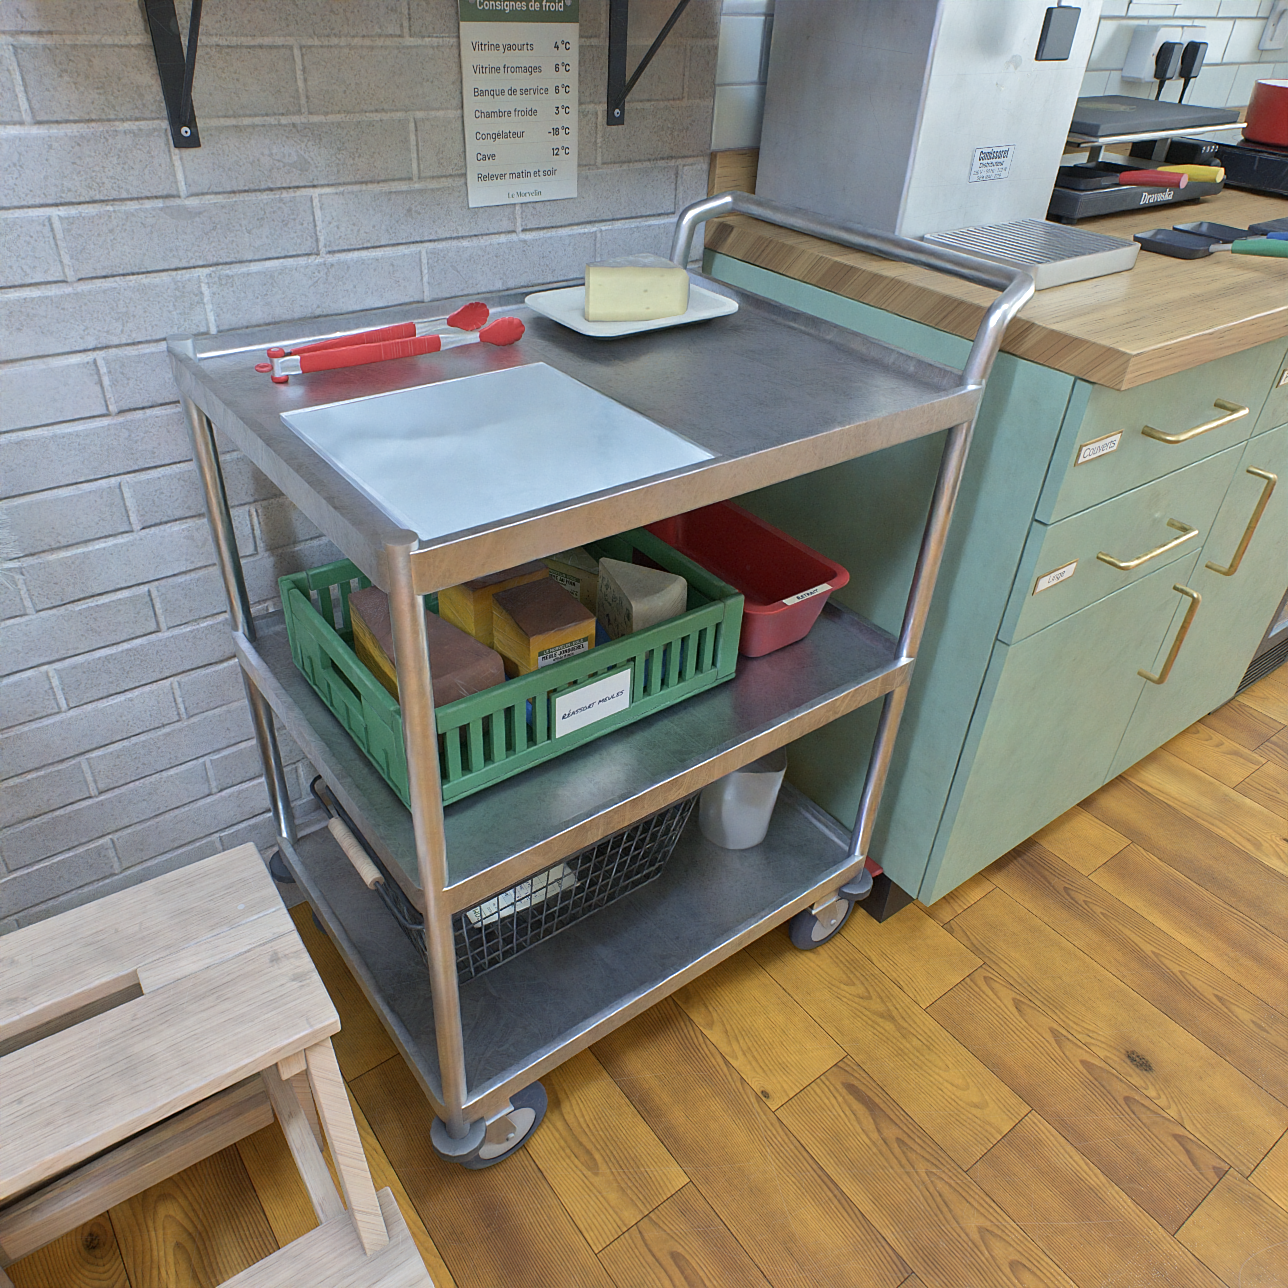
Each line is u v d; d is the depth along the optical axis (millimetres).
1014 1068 1350
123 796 1246
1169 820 1763
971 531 1170
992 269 1010
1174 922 1573
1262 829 1756
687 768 994
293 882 1362
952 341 1110
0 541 966
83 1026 797
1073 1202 1209
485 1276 1110
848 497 1309
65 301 954
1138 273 1209
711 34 1236
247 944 867
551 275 1260
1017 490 1104
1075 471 1065
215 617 1205
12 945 856
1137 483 1176
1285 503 1540
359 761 1006
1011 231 1230
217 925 882
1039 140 1245
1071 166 1470
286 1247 894
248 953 859
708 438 890
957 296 1090
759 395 983
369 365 998
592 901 1290
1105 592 1277
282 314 1081
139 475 1071
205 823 1341
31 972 835
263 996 826
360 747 1005
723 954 1239
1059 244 1188
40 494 1021
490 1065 1099
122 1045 785
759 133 1348
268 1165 1198
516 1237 1144
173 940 867
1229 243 1317
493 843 923
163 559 1131
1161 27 1701
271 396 920
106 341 991
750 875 1343
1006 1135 1273
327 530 738
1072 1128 1285
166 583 1147
